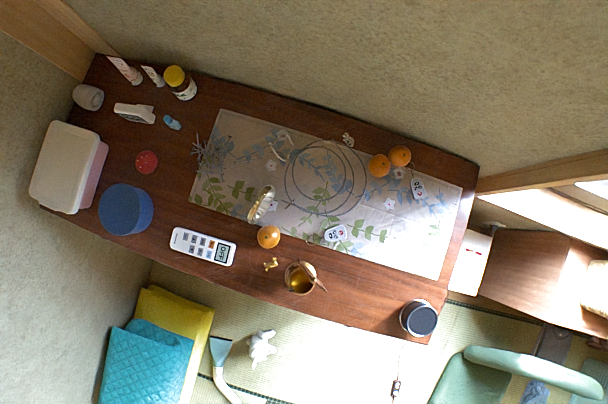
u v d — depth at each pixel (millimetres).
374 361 1581
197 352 1443
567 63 278
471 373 1479
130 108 630
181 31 525
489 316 1599
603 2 207
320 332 1593
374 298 677
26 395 790
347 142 695
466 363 1484
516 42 285
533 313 1009
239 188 692
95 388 1208
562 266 942
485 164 695
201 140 701
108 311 1221
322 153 699
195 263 681
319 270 681
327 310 675
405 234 687
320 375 1575
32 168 640
